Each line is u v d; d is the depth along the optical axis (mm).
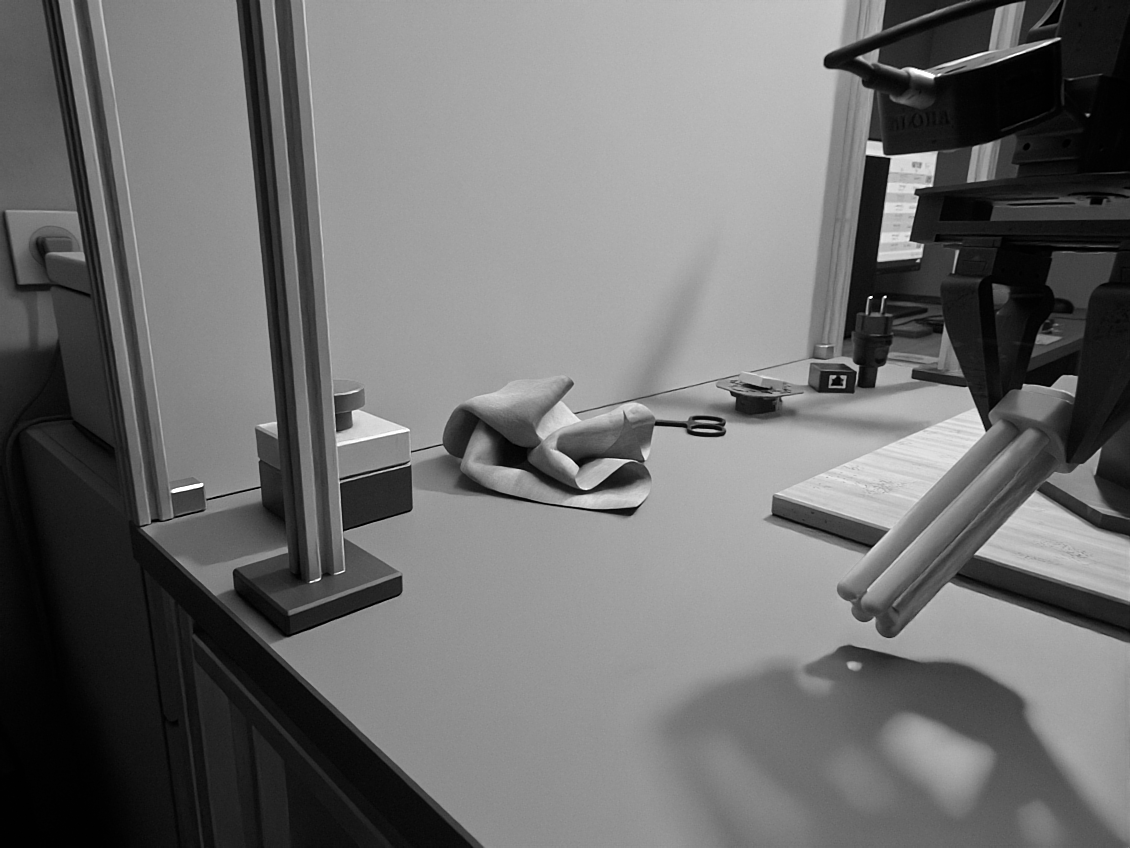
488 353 638
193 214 462
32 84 897
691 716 296
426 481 542
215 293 480
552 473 517
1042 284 368
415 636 348
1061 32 312
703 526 472
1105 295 303
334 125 510
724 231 825
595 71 654
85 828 1112
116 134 411
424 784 260
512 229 628
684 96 737
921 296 2415
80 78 396
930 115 278
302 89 320
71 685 994
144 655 707
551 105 630
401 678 317
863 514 457
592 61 650
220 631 381
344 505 454
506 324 645
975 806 256
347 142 518
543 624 359
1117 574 388
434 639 346
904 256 2111
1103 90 297
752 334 904
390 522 471
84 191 410
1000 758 278
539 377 683
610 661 331
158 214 450
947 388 849
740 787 261
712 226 809
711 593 391
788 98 854
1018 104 272
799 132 882
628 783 262
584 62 644
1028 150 318
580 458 552
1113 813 255
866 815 251
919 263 2189
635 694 309
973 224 363
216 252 476
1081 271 2272
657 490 531
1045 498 487
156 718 716
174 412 478
